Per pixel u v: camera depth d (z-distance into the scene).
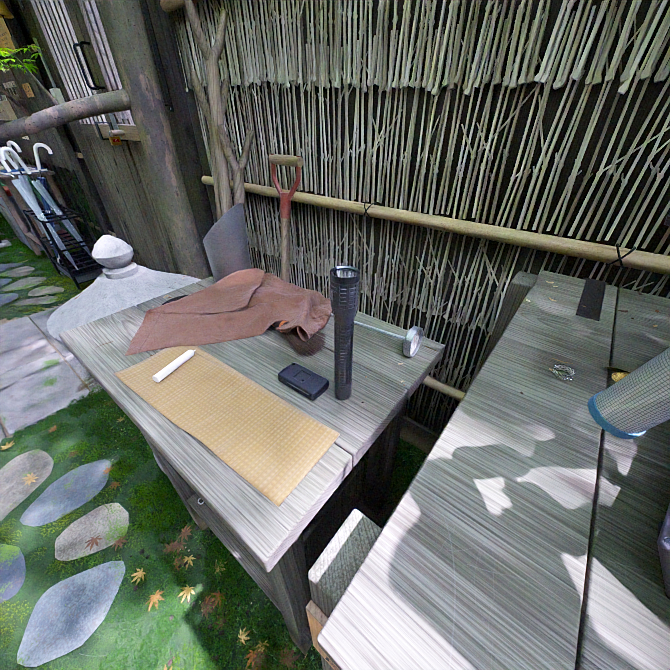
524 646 0.178
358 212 0.930
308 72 0.856
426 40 0.668
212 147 1.030
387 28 0.697
